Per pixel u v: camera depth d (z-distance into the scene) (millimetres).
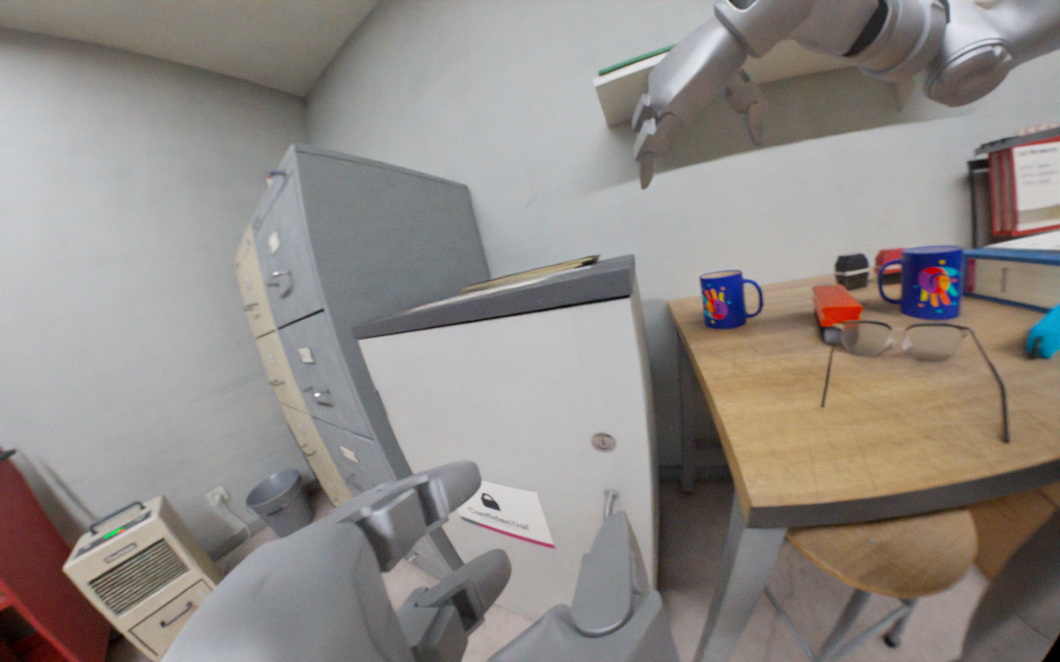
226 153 959
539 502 330
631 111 607
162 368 686
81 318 433
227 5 575
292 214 442
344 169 499
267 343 764
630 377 232
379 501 79
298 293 502
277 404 1121
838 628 153
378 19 938
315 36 961
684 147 620
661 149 215
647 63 422
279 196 462
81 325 431
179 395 728
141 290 640
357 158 529
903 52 69
